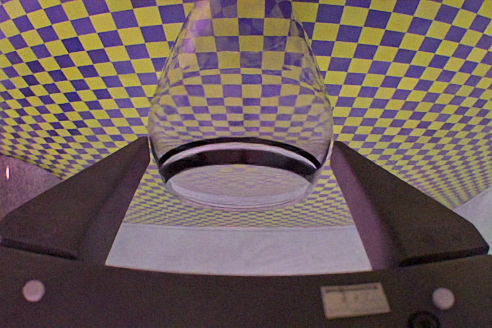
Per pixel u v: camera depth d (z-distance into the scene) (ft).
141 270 0.217
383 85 0.821
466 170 1.385
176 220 2.252
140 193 1.701
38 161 1.312
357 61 0.740
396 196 0.338
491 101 0.830
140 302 0.188
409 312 0.181
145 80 0.815
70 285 0.190
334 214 2.077
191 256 2.335
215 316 0.184
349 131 1.064
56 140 1.119
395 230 0.283
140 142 0.452
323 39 0.678
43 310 0.165
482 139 1.075
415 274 0.212
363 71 0.773
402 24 0.608
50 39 0.630
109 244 0.319
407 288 0.201
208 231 2.410
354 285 0.207
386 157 1.253
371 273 0.218
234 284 0.209
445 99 0.853
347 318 0.182
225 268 2.301
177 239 2.392
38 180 1.356
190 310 0.186
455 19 0.561
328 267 2.295
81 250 0.252
